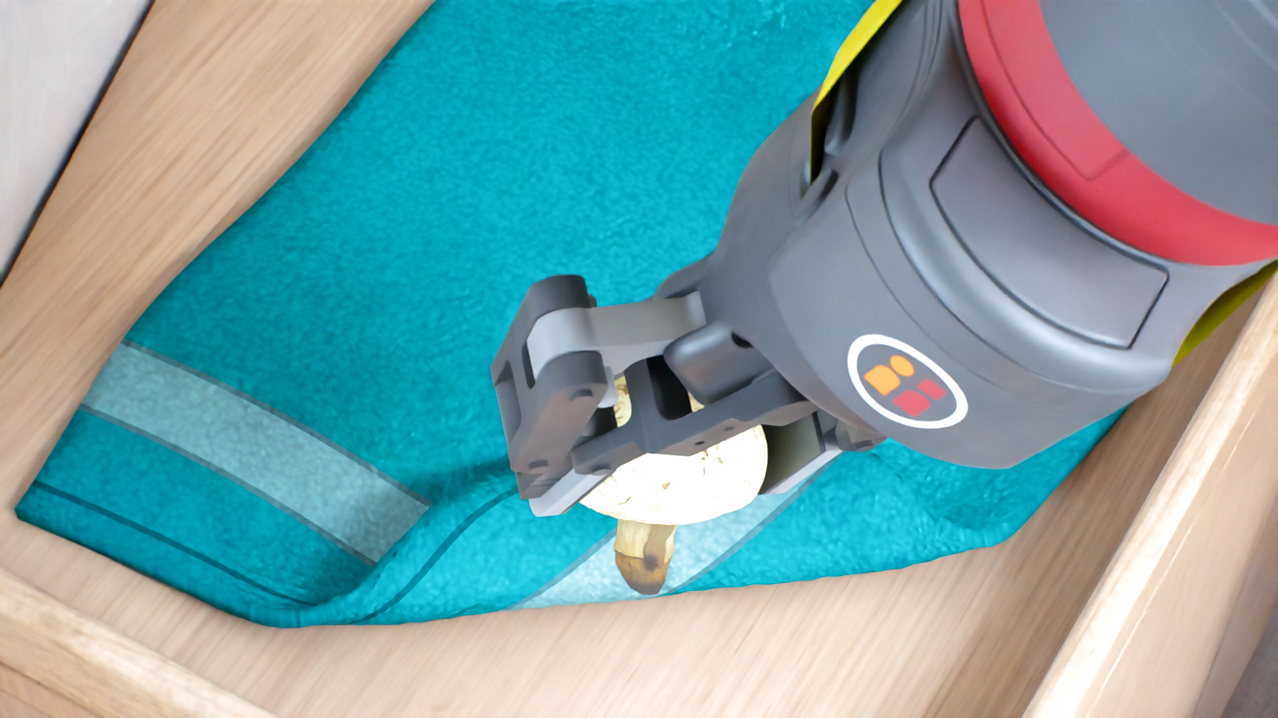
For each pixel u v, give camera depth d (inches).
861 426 20.53
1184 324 17.20
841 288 17.47
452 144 34.19
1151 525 29.48
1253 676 72.38
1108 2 15.42
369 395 31.87
